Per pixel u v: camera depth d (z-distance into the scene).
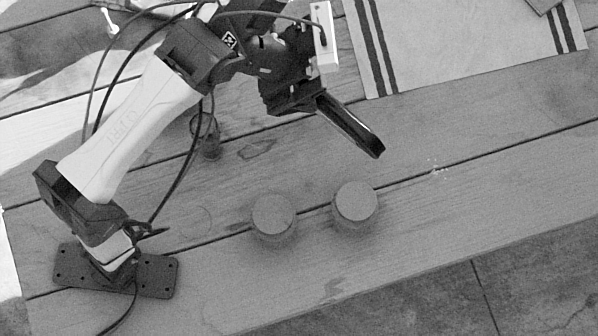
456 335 2.262
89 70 1.614
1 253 2.319
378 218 1.544
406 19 1.635
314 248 1.531
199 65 1.061
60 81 1.609
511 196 1.553
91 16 1.640
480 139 1.579
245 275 1.520
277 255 1.529
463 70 1.609
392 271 1.521
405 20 1.635
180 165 1.569
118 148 1.073
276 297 1.511
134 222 1.229
